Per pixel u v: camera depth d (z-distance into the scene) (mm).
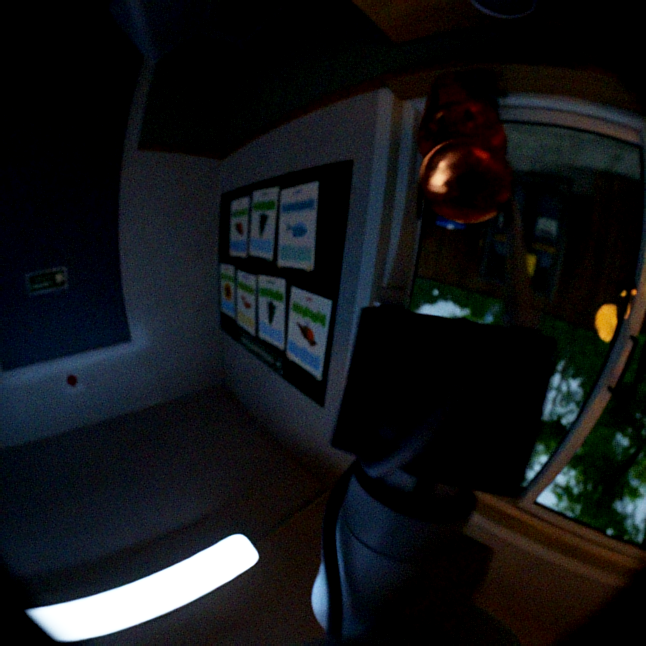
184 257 1219
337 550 103
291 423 1087
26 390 679
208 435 1200
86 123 546
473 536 495
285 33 587
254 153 904
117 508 649
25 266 584
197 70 768
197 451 1079
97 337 973
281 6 538
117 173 783
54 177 554
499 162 87
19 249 535
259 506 861
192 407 1388
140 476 841
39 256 630
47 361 769
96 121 578
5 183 360
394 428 86
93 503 614
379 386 107
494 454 68
